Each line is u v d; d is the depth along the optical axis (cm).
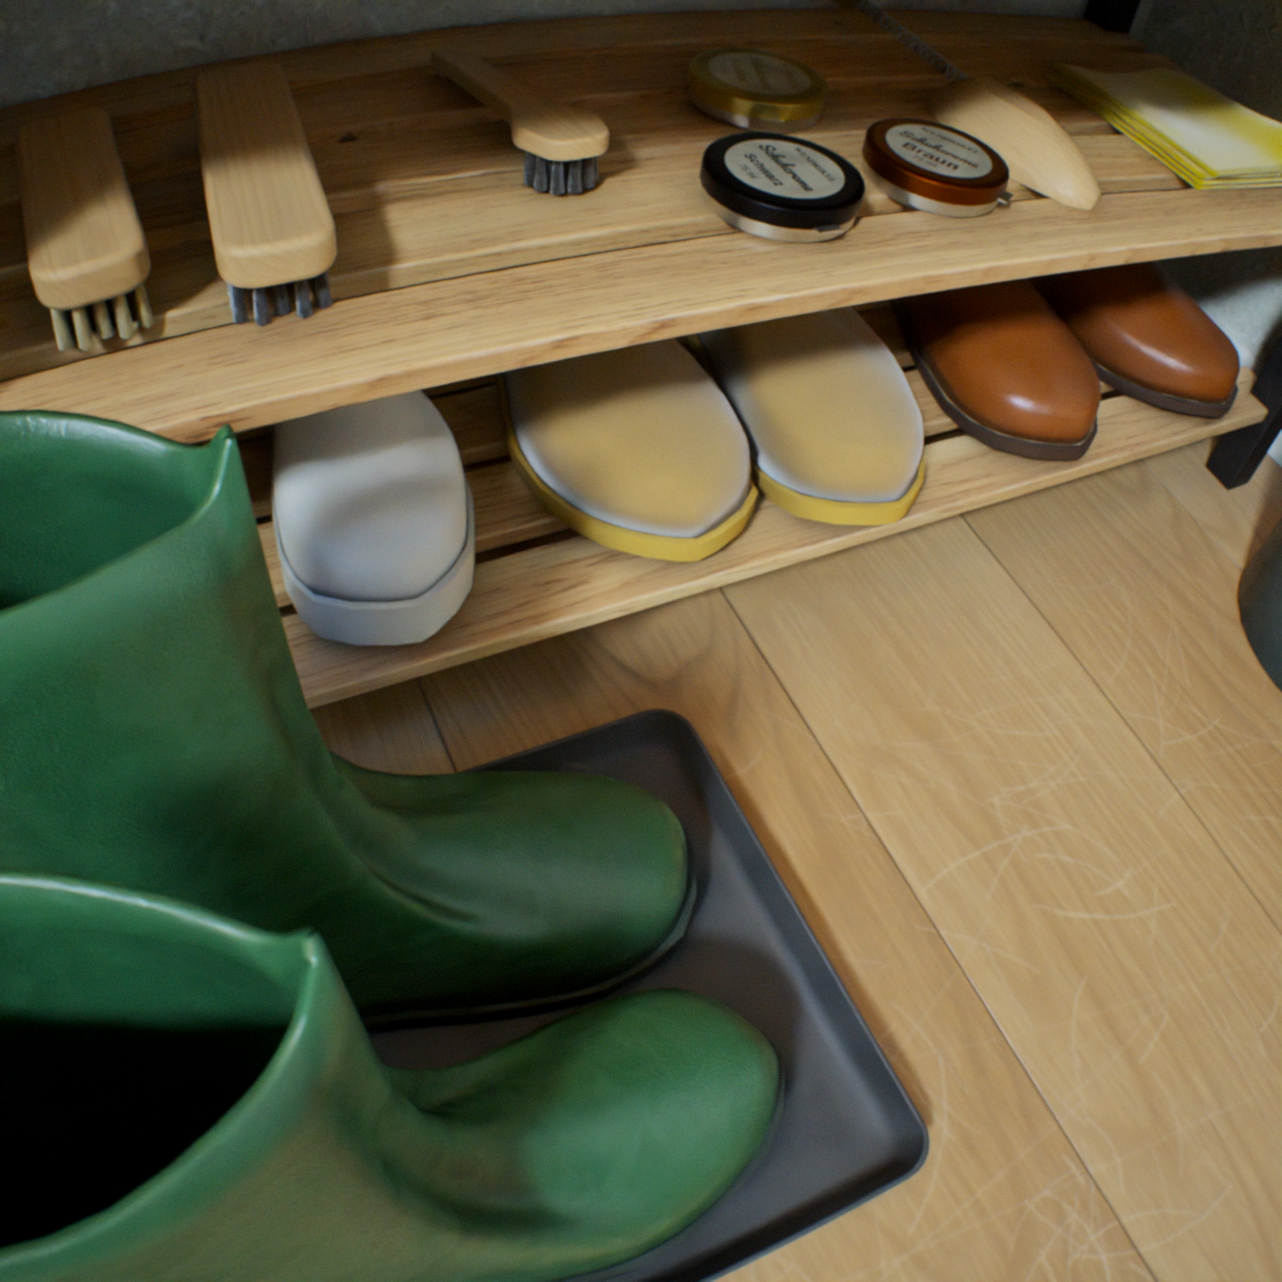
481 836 42.3
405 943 39.6
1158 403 70.7
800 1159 44.8
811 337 60.3
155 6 49.9
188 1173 14.0
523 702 59.5
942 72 58.9
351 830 36.2
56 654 21.0
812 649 64.6
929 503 62.2
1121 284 71.4
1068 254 49.5
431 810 42.5
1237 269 83.0
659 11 64.6
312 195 37.1
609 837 45.9
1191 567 73.9
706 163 46.3
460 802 44.2
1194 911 55.6
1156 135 59.9
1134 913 55.2
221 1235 16.1
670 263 43.7
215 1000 21.7
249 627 26.4
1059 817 58.8
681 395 56.0
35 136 38.9
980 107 54.9
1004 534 73.4
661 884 46.4
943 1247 42.7
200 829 28.4
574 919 43.7
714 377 64.5
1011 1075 48.6
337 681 49.2
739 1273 41.3
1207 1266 42.3
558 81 54.5
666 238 46.7
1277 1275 42.0
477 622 52.5
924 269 46.3
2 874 16.2
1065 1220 43.8
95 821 25.3
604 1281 40.3
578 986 46.9
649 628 64.1
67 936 18.1
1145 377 70.6
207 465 24.2
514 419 59.2
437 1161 28.5
